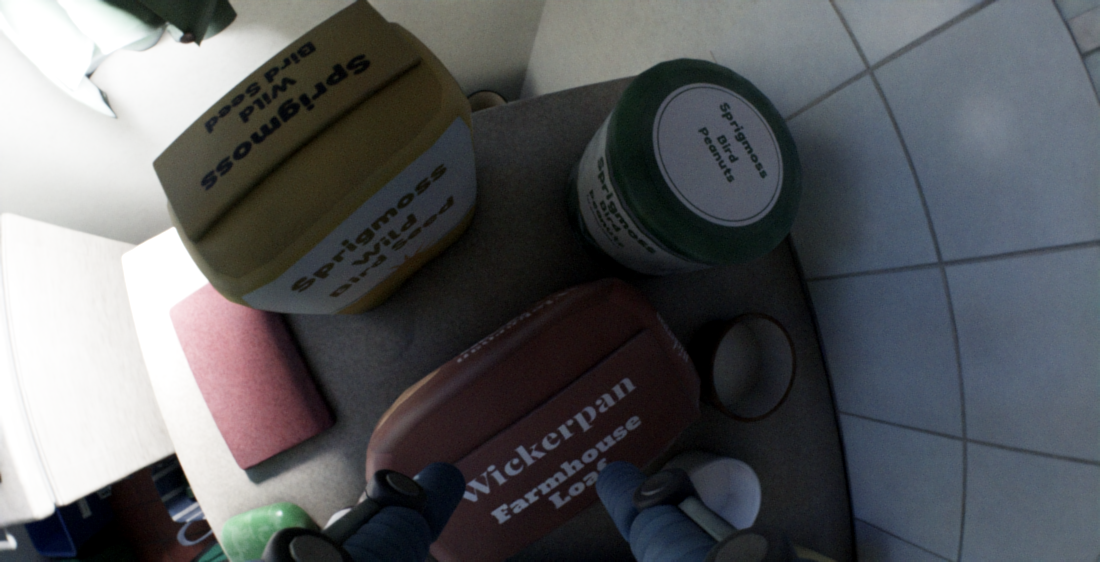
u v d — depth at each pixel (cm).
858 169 27.1
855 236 29.7
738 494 32.6
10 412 25.6
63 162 42.1
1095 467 10.2
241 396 26.9
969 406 21.8
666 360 22.1
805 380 36.9
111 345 54.2
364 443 29.3
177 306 26.3
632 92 21.4
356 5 12.6
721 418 34.8
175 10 23.3
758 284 36.5
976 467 21.2
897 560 30.6
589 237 30.2
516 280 32.4
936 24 16.1
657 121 21.3
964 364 21.9
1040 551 13.7
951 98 17.5
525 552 30.9
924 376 25.9
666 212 21.0
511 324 23.8
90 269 52.4
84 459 38.3
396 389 30.1
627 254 27.2
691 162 21.4
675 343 23.3
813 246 34.8
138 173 60.5
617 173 21.3
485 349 21.8
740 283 36.1
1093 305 11.1
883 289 28.4
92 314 50.7
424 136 13.2
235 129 11.5
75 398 41.0
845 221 30.2
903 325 27.2
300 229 12.1
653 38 46.3
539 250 32.9
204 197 11.1
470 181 20.6
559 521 20.6
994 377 19.4
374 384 29.9
